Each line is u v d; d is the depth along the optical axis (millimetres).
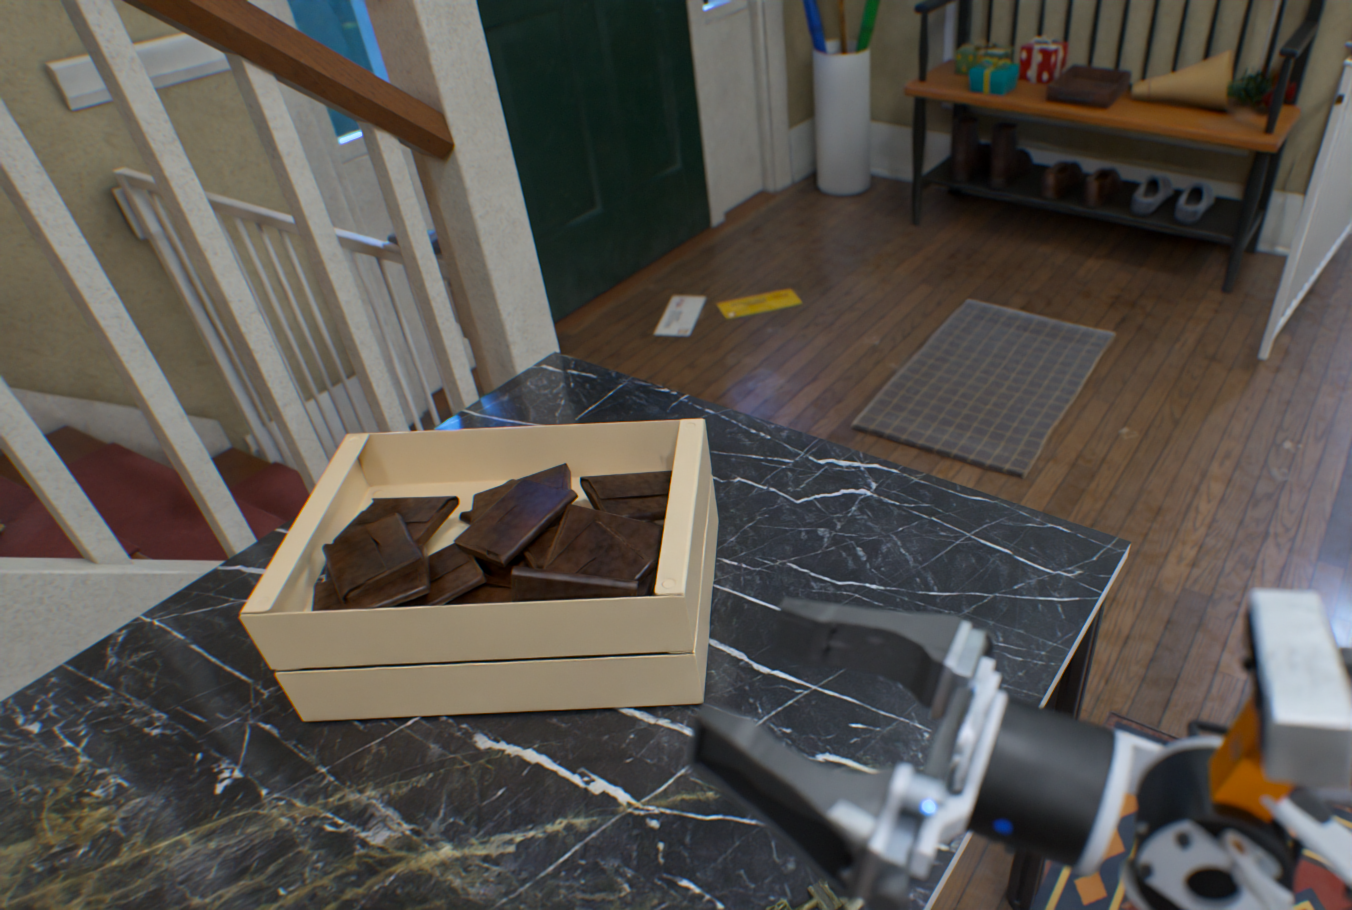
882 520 1036
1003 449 2334
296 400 1131
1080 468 2286
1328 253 2867
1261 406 2475
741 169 3421
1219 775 352
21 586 923
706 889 719
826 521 1036
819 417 2461
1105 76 2991
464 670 804
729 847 745
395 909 710
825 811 324
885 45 3409
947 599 945
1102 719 1729
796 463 1115
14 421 894
